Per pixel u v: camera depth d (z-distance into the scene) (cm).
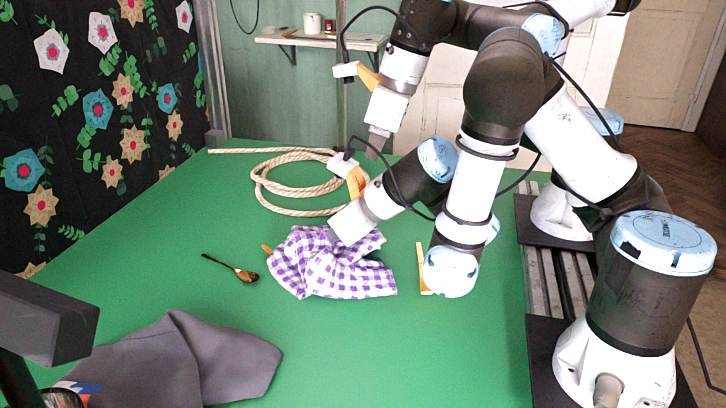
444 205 54.6
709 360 165.8
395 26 65.0
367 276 77.3
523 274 79.6
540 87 43.2
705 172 302.0
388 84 67.1
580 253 79.0
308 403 57.5
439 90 179.3
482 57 44.8
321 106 219.7
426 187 62.8
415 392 59.2
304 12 201.3
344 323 69.5
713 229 242.0
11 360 29.3
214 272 79.3
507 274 80.2
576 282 72.3
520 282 78.4
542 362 57.7
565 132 53.1
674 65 349.9
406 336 67.4
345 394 58.7
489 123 45.8
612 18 164.2
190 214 95.5
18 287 25.7
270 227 91.8
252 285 76.6
